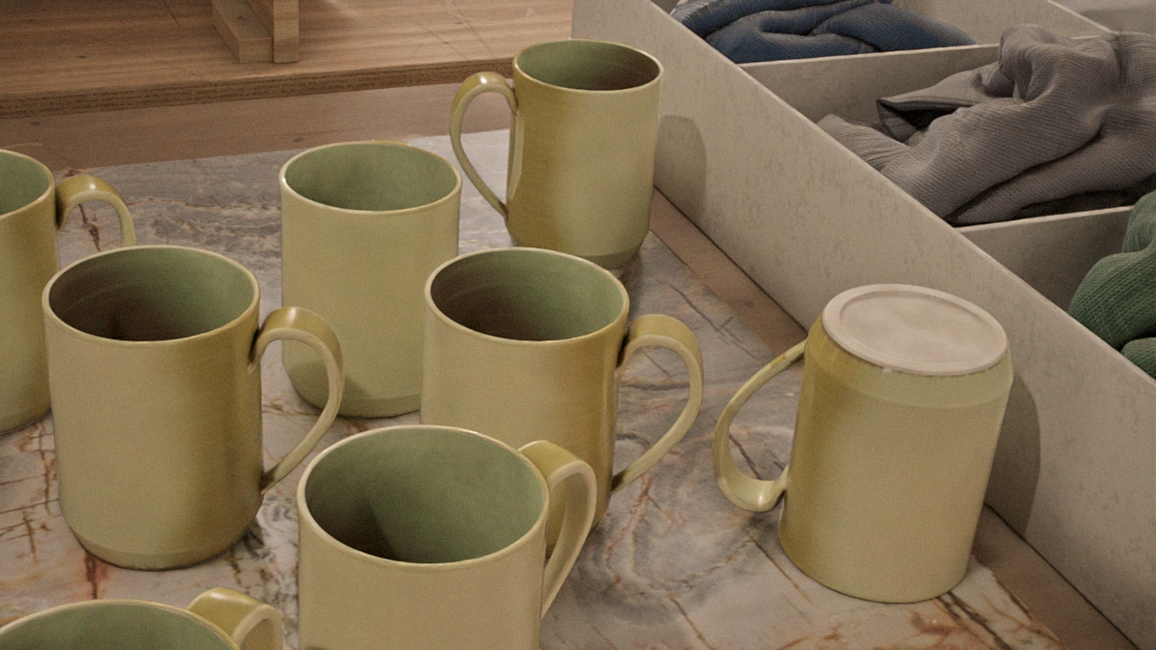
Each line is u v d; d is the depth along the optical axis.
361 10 1.306
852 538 0.681
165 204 0.972
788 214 0.894
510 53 1.244
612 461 0.704
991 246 0.782
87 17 1.248
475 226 0.976
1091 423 0.686
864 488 0.668
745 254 0.945
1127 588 0.679
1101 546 0.690
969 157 0.847
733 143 0.941
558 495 0.679
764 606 0.684
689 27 1.045
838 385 0.658
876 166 0.902
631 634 0.662
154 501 0.653
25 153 1.028
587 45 0.949
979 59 1.007
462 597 0.523
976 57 1.005
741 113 0.928
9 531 0.692
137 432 0.638
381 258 0.741
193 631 0.488
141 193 0.983
